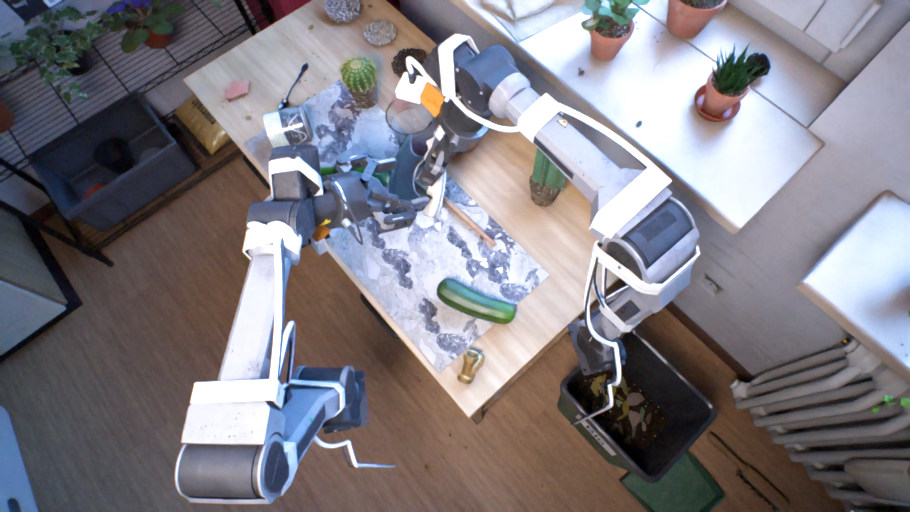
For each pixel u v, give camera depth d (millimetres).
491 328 942
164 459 1575
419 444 1583
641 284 552
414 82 711
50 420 1623
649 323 1717
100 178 1806
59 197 1618
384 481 1544
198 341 1715
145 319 1747
